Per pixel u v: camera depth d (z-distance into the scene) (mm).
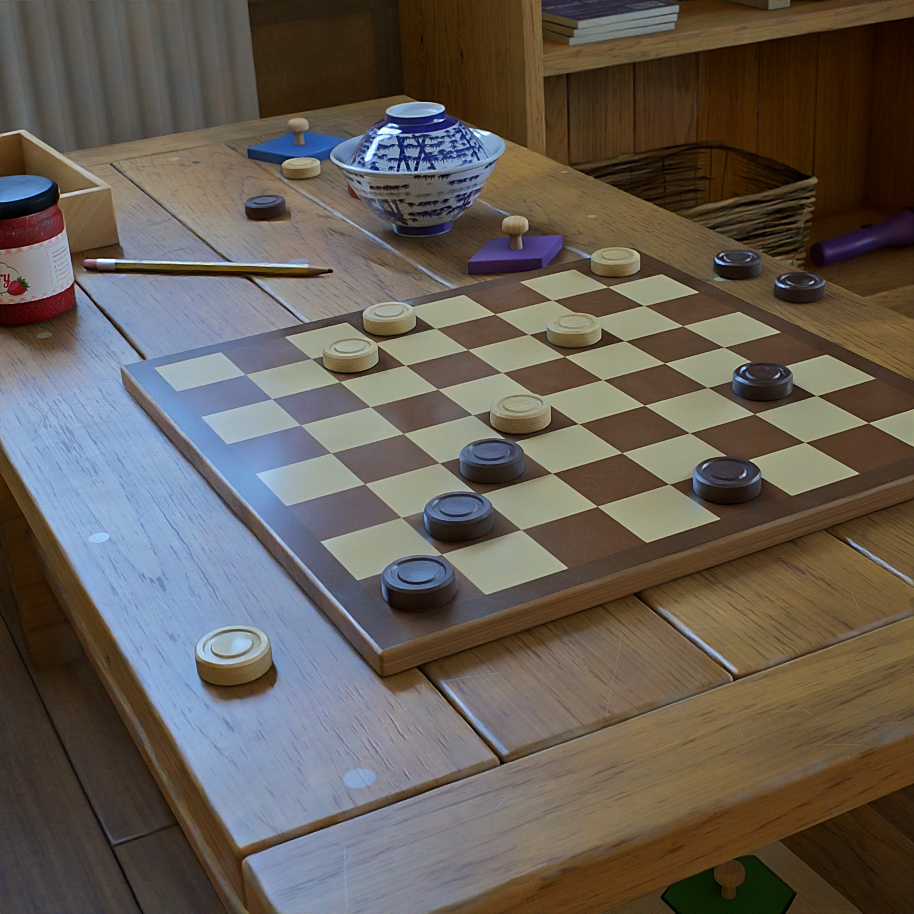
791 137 2047
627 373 821
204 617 648
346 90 1758
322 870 505
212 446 767
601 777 540
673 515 680
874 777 556
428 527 674
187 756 563
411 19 1718
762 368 794
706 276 982
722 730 561
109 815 1196
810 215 1790
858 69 2055
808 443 736
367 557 661
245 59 1585
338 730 573
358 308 963
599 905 515
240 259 1059
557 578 638
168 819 1189
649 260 977
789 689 581
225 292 1001
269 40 1696
